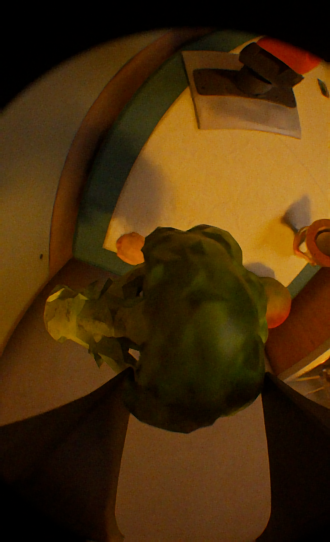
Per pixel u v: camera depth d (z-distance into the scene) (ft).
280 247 1.127
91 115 0.339
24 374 0.431
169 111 0.476
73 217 0.916
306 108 0.359
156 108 0.451
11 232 0.320
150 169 0.711
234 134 0.596
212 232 0.237
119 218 0.874
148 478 0.410
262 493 0.435
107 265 1.075
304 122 0.455
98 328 0.296
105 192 0.749
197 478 0.493
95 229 0.888
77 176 0.661
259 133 0.579
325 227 0.743
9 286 0.405
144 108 0.437
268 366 1.627
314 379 1.882
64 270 1.065
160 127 0.544
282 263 1.228
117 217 0.867
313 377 1.892
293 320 1.632
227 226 0.996
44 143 0.220
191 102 0.442
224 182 0.804
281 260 1.208
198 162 0.714
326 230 0.766
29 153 0.186
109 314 0.279
